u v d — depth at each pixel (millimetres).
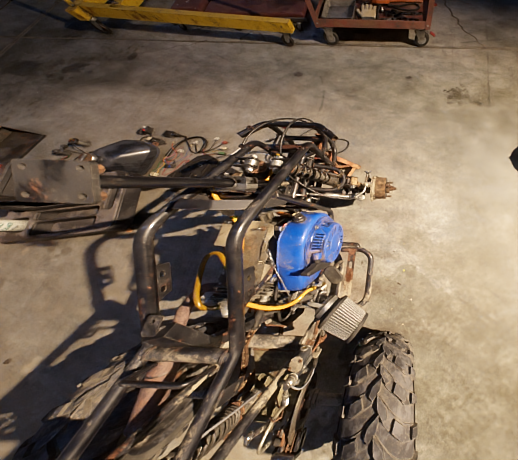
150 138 1019
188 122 1079
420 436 643
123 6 1177
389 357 518
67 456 243
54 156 1006
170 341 310
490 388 685
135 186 236
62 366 708
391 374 478
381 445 379
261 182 445
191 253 842
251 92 1153
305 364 467
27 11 1419
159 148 1022
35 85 1173
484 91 1154
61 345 729
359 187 686
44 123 1077
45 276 811
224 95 1145
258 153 1011
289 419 482
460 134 1050
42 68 1222
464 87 1165
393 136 1046
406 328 747
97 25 1271
